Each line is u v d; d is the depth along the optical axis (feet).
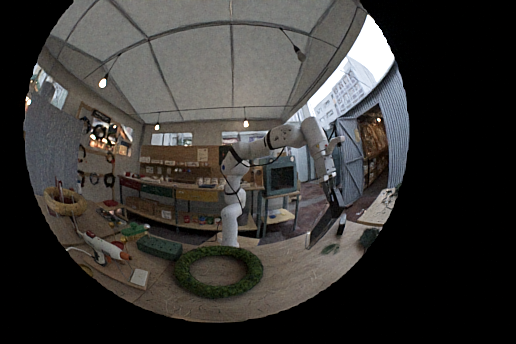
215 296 0.236
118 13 1.820
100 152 4.686
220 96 7.346
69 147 1.273
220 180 6.441
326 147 0.848
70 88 2.461
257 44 4.440
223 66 5.628
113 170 5.514
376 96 2.228
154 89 6.801
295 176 5.030
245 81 6.327
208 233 5.026
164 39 4.246
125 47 4.097
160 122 9.525
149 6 2.187
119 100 6.823
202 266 0.764
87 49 2.591
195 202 7.547
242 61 5.313
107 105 5.579
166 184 5.702
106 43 3.092
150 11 2.462
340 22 1.172
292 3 1.918
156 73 5.863
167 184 5.742
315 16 2.025
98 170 4.550
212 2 2.588
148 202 5.594
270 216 5.003
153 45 4.420
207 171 7.675
